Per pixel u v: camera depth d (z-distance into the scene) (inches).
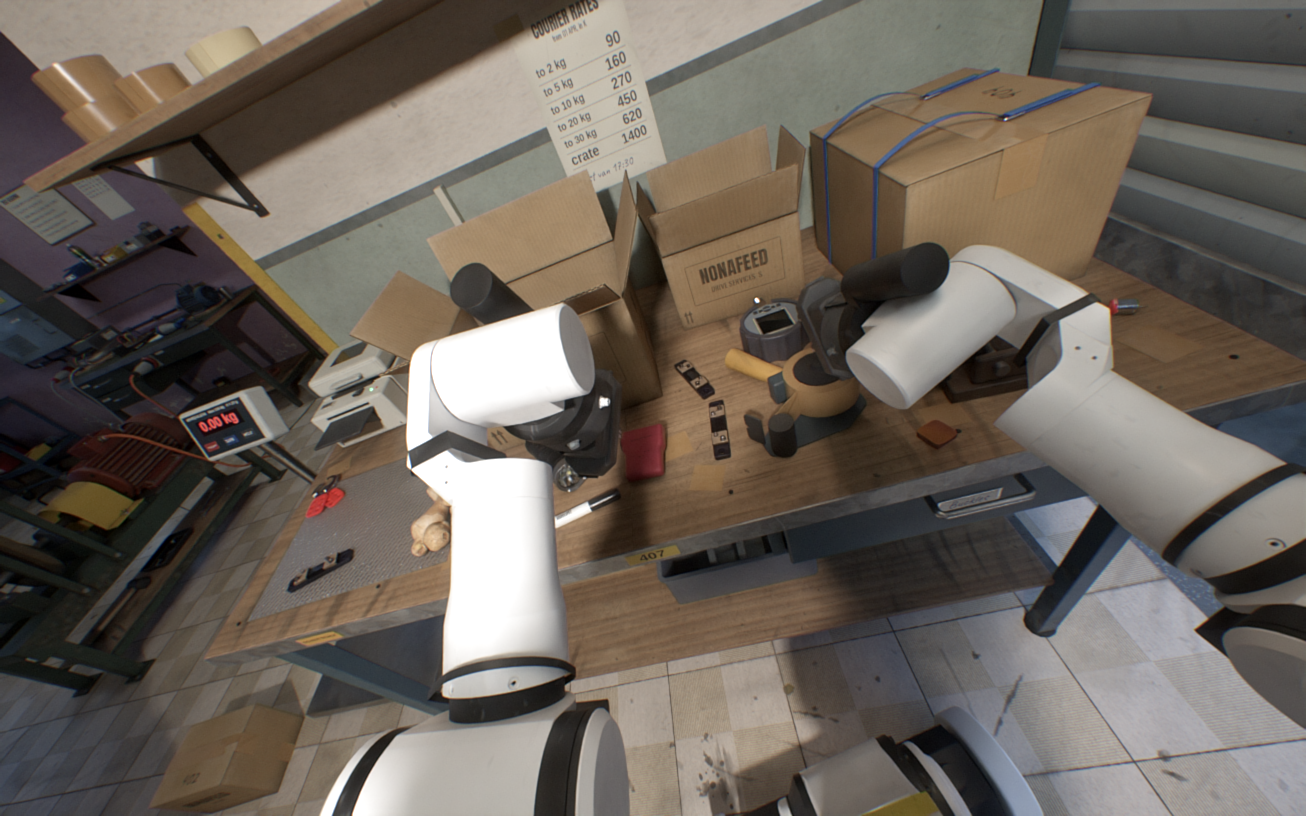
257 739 54.18
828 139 29.19
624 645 43.43
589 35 30.91
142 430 90.45
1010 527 38.94
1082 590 33.98
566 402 14.12
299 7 29.04
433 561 27.75
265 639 28.09
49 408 160.09
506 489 10.41
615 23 30.58
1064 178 21.75
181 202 36.23
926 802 15.88
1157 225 28.56
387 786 7.75
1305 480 8.72
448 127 34.01
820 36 31.85
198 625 81.75
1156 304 22.71
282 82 29.57
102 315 137.97
